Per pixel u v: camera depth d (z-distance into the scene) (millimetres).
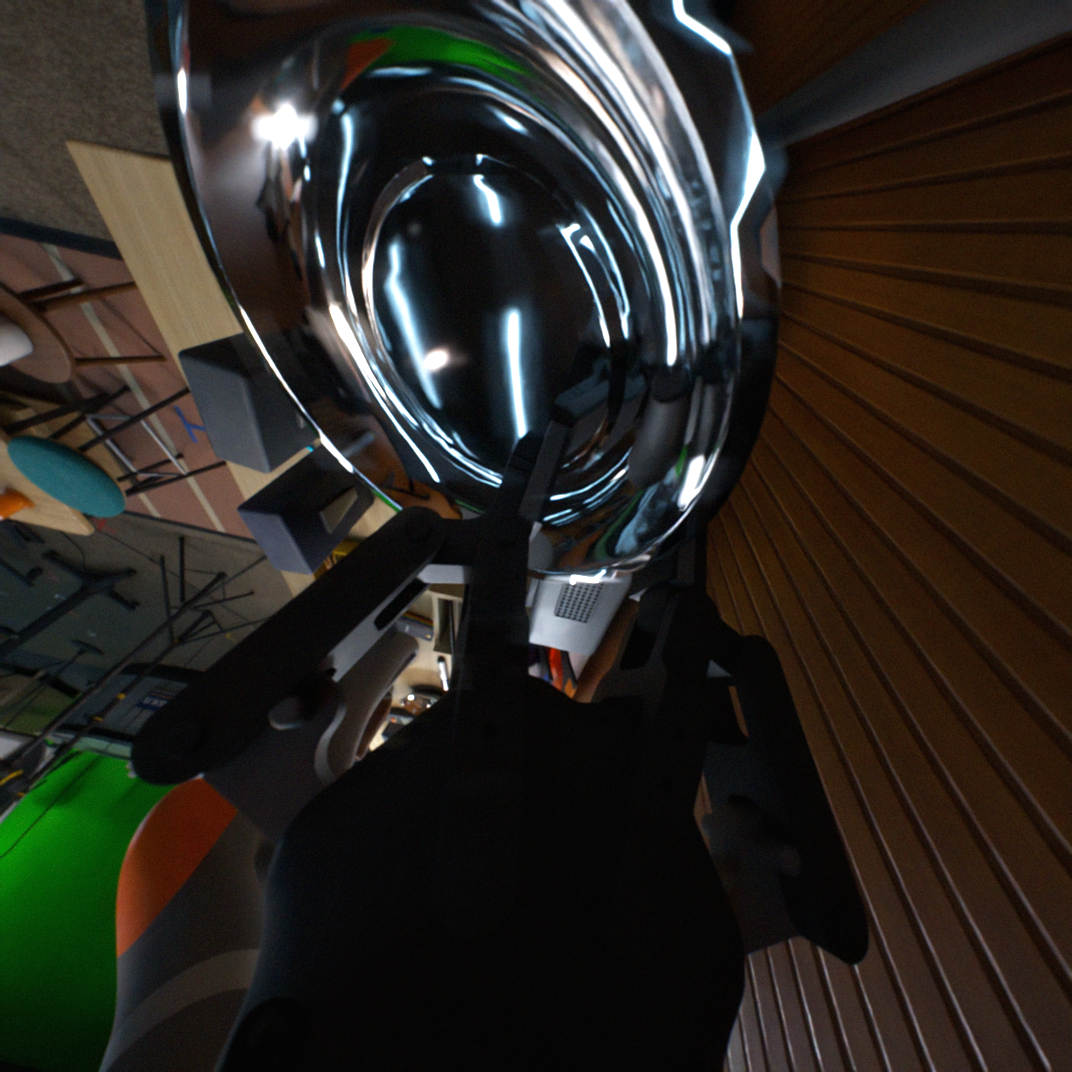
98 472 1226
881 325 167
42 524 1583
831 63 267
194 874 408
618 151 60
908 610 127
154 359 1373
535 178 70
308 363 123
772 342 53
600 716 73
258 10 59
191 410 1560
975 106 145
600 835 63
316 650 62
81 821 4287
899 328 157
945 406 130
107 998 3456
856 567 151
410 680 925
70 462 1180
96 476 1221
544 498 90
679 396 83
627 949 51
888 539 140
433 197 80
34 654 4322
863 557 149
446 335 104
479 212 78
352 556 70
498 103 64
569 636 350
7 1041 3218
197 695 55
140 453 1783
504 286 86
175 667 3799
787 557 194
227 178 82
